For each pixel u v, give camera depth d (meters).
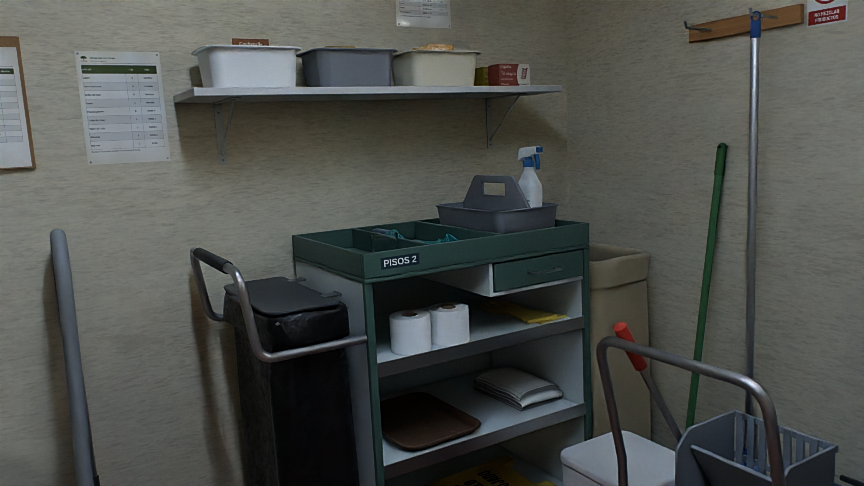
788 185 1.931
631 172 2.421
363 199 2.262
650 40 2.282
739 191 2.065
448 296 2.414
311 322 1.650
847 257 1.814
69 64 1.794
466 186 2.465
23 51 1.739
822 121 1.829
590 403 2.129
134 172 1.899
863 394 1.821
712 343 2.212
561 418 2.076
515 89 2.211
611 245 2.407
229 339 2.081
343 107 2.195
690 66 2.161
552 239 1.980
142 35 1.875
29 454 1.836
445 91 2.079
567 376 2.186
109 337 1.908
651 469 1.845
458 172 2.441
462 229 2.064
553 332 2.025
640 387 2.284
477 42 2.428
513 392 2.152
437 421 2.073
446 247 1.797
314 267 1.981
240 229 2.065
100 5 1.817
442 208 2.223
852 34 1.739
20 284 1.786
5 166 1.732
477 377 2.322
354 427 1.861
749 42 1.981
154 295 1.958
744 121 2.024
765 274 2.023
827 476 1.437
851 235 1.799
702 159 2.163
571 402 2.175
